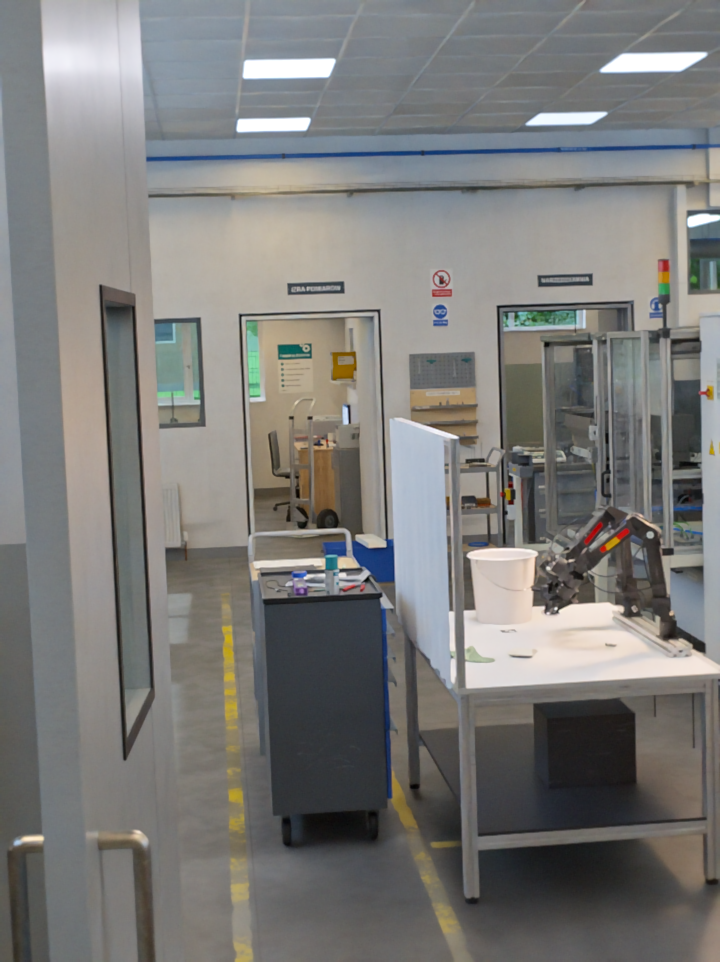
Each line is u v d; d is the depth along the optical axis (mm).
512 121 12140
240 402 12779
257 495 18073
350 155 12614
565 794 5152
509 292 12933
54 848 1669
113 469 1975
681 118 12317
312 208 12697
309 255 12729
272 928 4654
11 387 2576
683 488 8720
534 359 18279
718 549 7132
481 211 12846
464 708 4737
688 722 6928
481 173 12818
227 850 5390
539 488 11257
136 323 2289
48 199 1604
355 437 14451
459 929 4592
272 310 12738
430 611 5039
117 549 1984
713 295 13119
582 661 5048
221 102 10696
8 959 2663
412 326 12873
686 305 13011
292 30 8332
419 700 7535
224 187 12607
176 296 12646
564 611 5975
